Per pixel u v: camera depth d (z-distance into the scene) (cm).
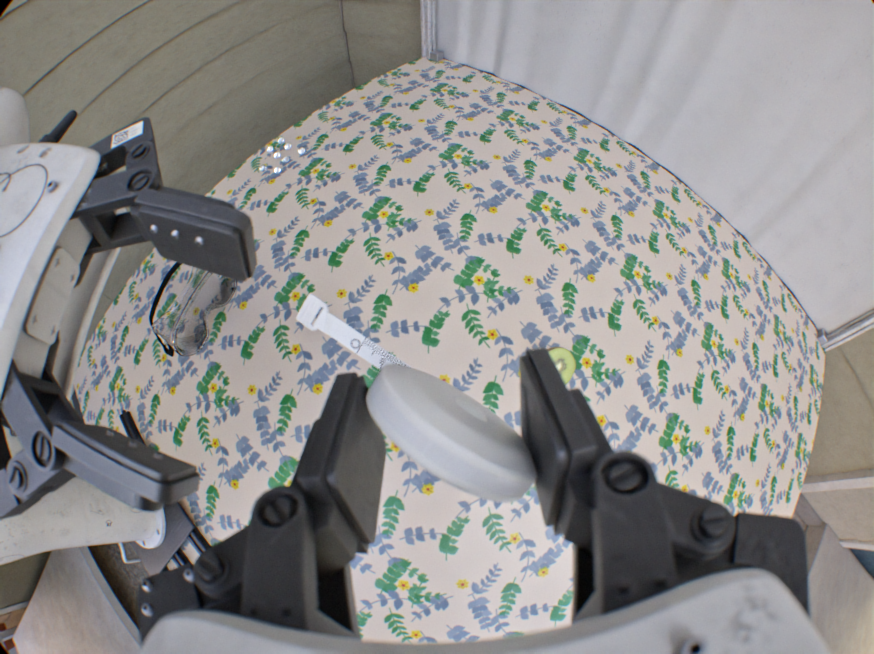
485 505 38.3
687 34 31.7
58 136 5.8
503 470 7.1
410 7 67.2
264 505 5.6
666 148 56.8
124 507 25.9
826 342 43.6
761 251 53.0
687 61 36.7
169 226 7.1
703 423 41.1
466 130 62.1
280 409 42.2
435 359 45.0
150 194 6.4
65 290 5.9
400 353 45.2
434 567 35.2
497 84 70.3
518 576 34.6
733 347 45.6
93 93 33.5
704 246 53.3
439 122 63.1
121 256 74.2
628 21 37.9
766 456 37.9
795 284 48.7
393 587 34.0
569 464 5.8
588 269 50.2
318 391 43.2
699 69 35.9
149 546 29.4
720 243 54.0
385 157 58.8
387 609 32.7
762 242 51.0
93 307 7.6
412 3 64.9
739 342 46.0
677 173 59.8
